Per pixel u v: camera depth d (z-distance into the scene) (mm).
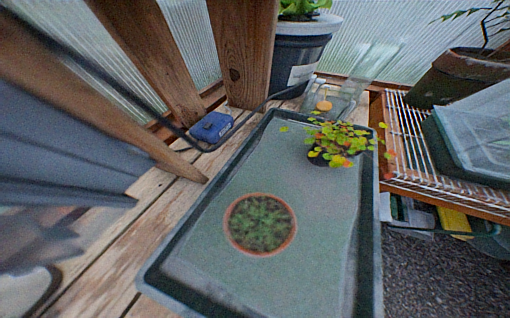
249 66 279
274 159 286
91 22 196
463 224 816
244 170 266
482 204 242
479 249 794
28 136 73
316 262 181
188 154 299
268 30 216
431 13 344
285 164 278
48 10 165
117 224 212
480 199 241
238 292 162
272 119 366
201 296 160
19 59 51
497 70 263
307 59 325
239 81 320
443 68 307
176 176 267
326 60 509
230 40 247
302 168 273
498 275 738
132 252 191
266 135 328
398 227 783
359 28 409
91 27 198
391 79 494
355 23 403
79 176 99
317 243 195
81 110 72
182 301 145
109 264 183
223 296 164
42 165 81
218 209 220
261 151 296
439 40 378
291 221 156
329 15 320
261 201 158
